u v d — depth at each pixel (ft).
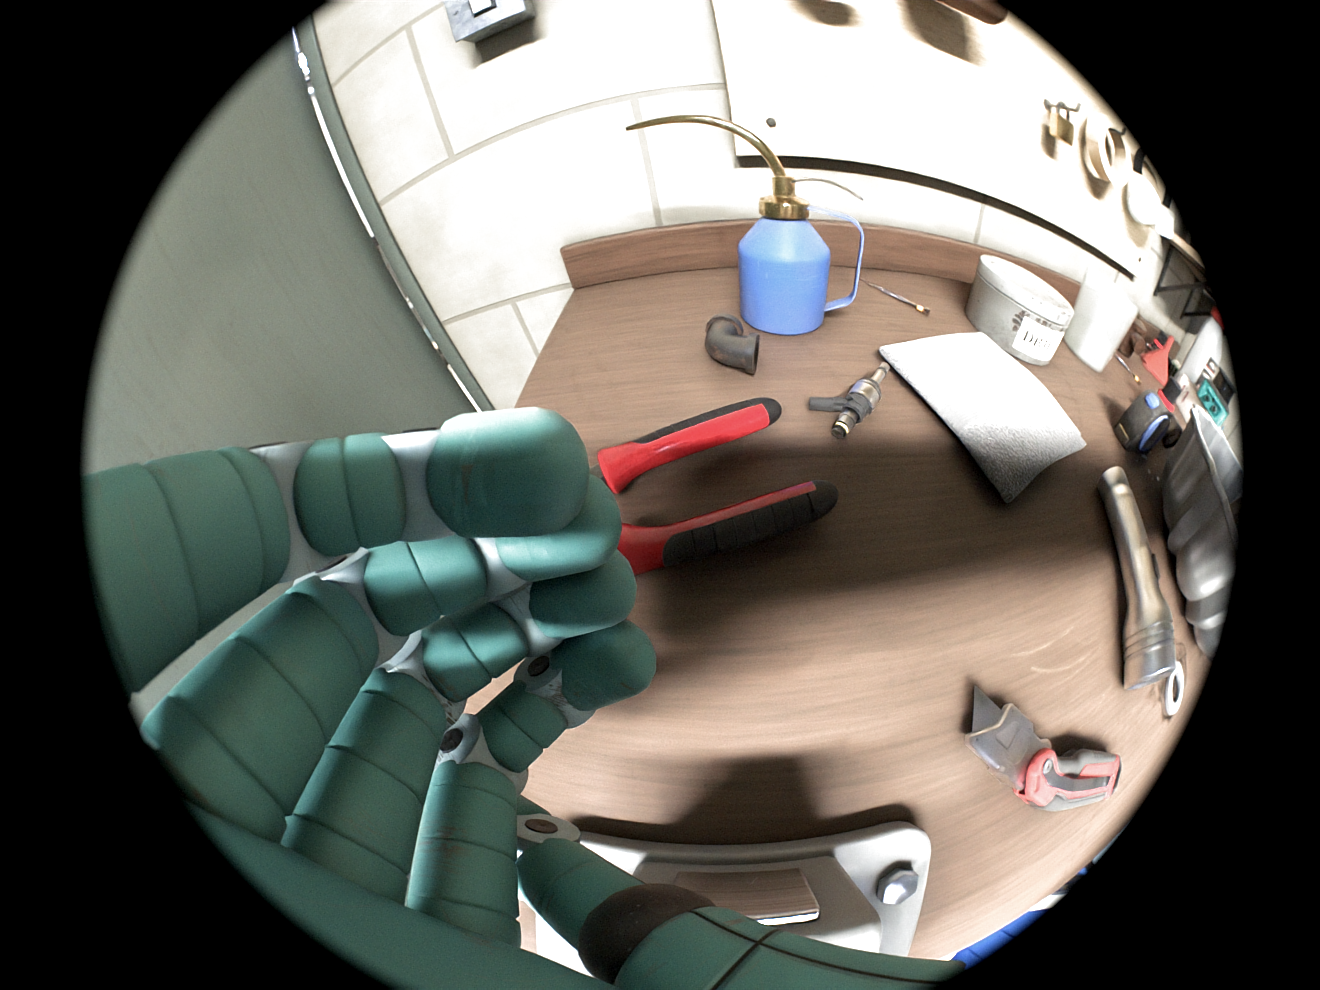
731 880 0.190
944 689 0.344
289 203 0.481
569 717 0.231
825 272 0.730
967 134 0.490
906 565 0.475
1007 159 0.480
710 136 0.816
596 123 0.777
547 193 0.999
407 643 0.181
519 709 0.208
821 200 0.964
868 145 0.693
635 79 0.635
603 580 0.236
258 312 0.511
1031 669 0.297
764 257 0.712
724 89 0.655
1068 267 0.727
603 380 0.875
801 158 0.839
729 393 0.770
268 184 0.342
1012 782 0.179
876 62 0.402
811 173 0.881
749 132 0.526
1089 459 0.456
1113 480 0.339
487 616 0.215
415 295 1.290
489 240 1.140
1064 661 0.270
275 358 0.621
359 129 0.541
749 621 0.482
